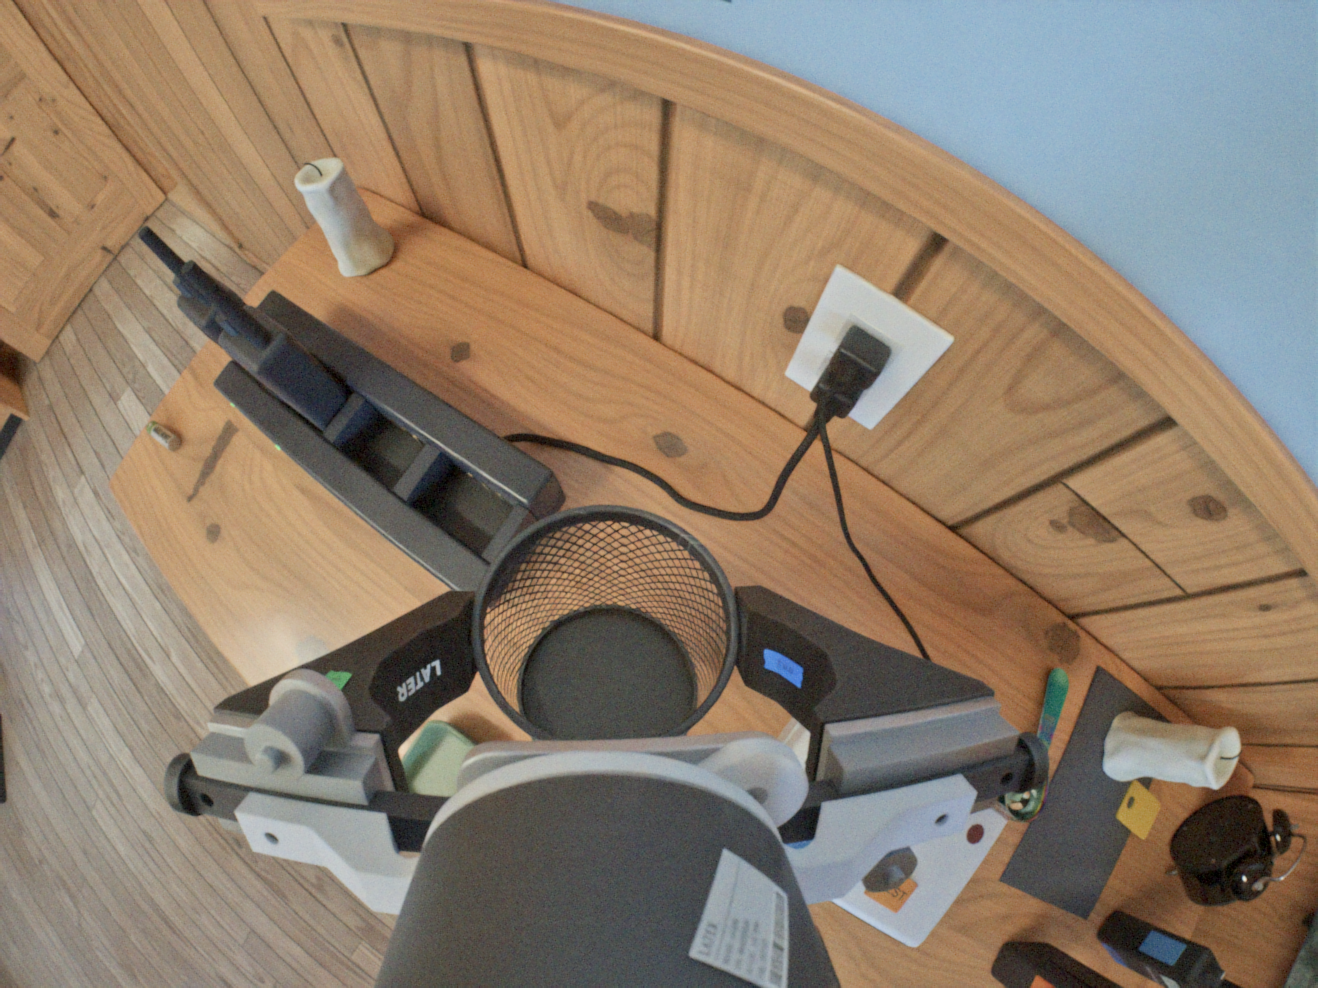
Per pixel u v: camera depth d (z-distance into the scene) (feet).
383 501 1.060
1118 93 0.305
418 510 1.067
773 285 0.949
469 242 1.449
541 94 0.806
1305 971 0.448
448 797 0.267
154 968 2.375
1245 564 0.636
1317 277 0.263
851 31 0.425
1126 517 0.802
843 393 0.884
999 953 0.924
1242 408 0.424
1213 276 0.366
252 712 0.276
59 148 2.924
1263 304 0.336
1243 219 0.296
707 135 0.722
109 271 4.440
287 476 1.227
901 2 0.365
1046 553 1.073
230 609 1.120
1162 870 0.977
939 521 1.280
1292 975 0.479
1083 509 0.876
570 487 1.248
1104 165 0.374
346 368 1.095
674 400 1.320
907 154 0.503
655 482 1.243
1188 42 0.217
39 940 2.094
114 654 3.228
